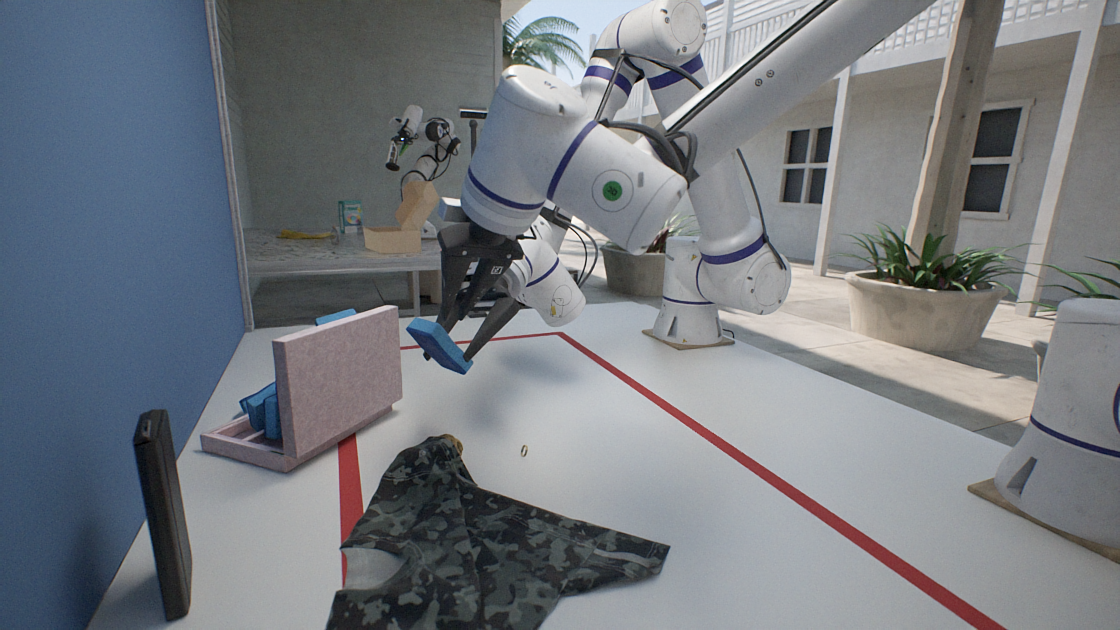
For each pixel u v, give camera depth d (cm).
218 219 127.8
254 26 569.6
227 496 73.4
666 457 86.8
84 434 54.3
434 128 274.9
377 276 681.7
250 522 68.0
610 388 115.9
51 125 52.7
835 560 63.5
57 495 48.4
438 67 652.8
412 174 312.2
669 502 74.4
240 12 562.0
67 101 56.4
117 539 59.8
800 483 80.1
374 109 635.2
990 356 412.7
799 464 85.6
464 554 59.7
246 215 563.4
